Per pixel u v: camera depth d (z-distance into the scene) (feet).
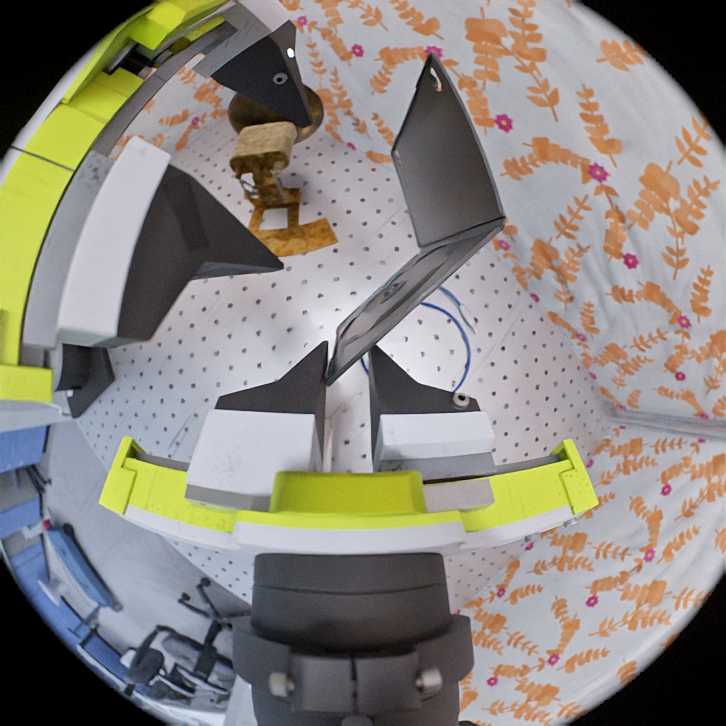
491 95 0.397
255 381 0.912
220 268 0.218
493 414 0.978
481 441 0.263
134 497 0.197
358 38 0.382
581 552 0.680
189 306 0.899
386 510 0.167
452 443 0.260
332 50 0.463
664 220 0.285
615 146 0.268
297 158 0.955
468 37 0.252
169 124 0.703
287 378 0.338
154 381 0.874
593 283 0.670
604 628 0.280
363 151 0.950
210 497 0.196
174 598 3.269
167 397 0.878
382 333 0.345
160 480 0.222
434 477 0.260
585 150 0.349
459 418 0.279
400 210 0.980
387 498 0.174
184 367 0.889
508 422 0.983
